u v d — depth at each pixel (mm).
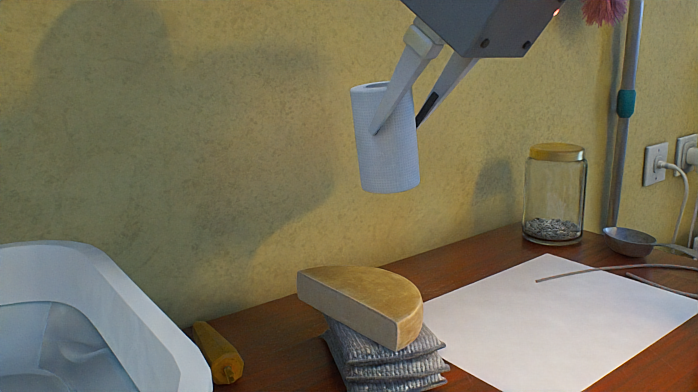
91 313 417
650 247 754
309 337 606
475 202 896
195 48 599
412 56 369
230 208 657
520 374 525
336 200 741
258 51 640
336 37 694
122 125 572
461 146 854
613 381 510
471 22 334
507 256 798
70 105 540
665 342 568
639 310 632
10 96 510
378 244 797
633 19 996
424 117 441
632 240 804
